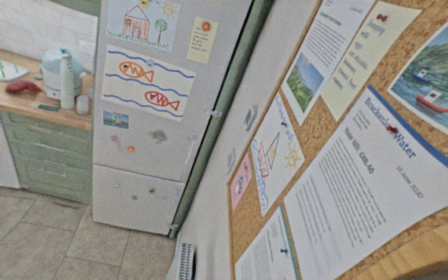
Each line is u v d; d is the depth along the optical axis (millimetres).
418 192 272
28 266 1622
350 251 345
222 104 1323
